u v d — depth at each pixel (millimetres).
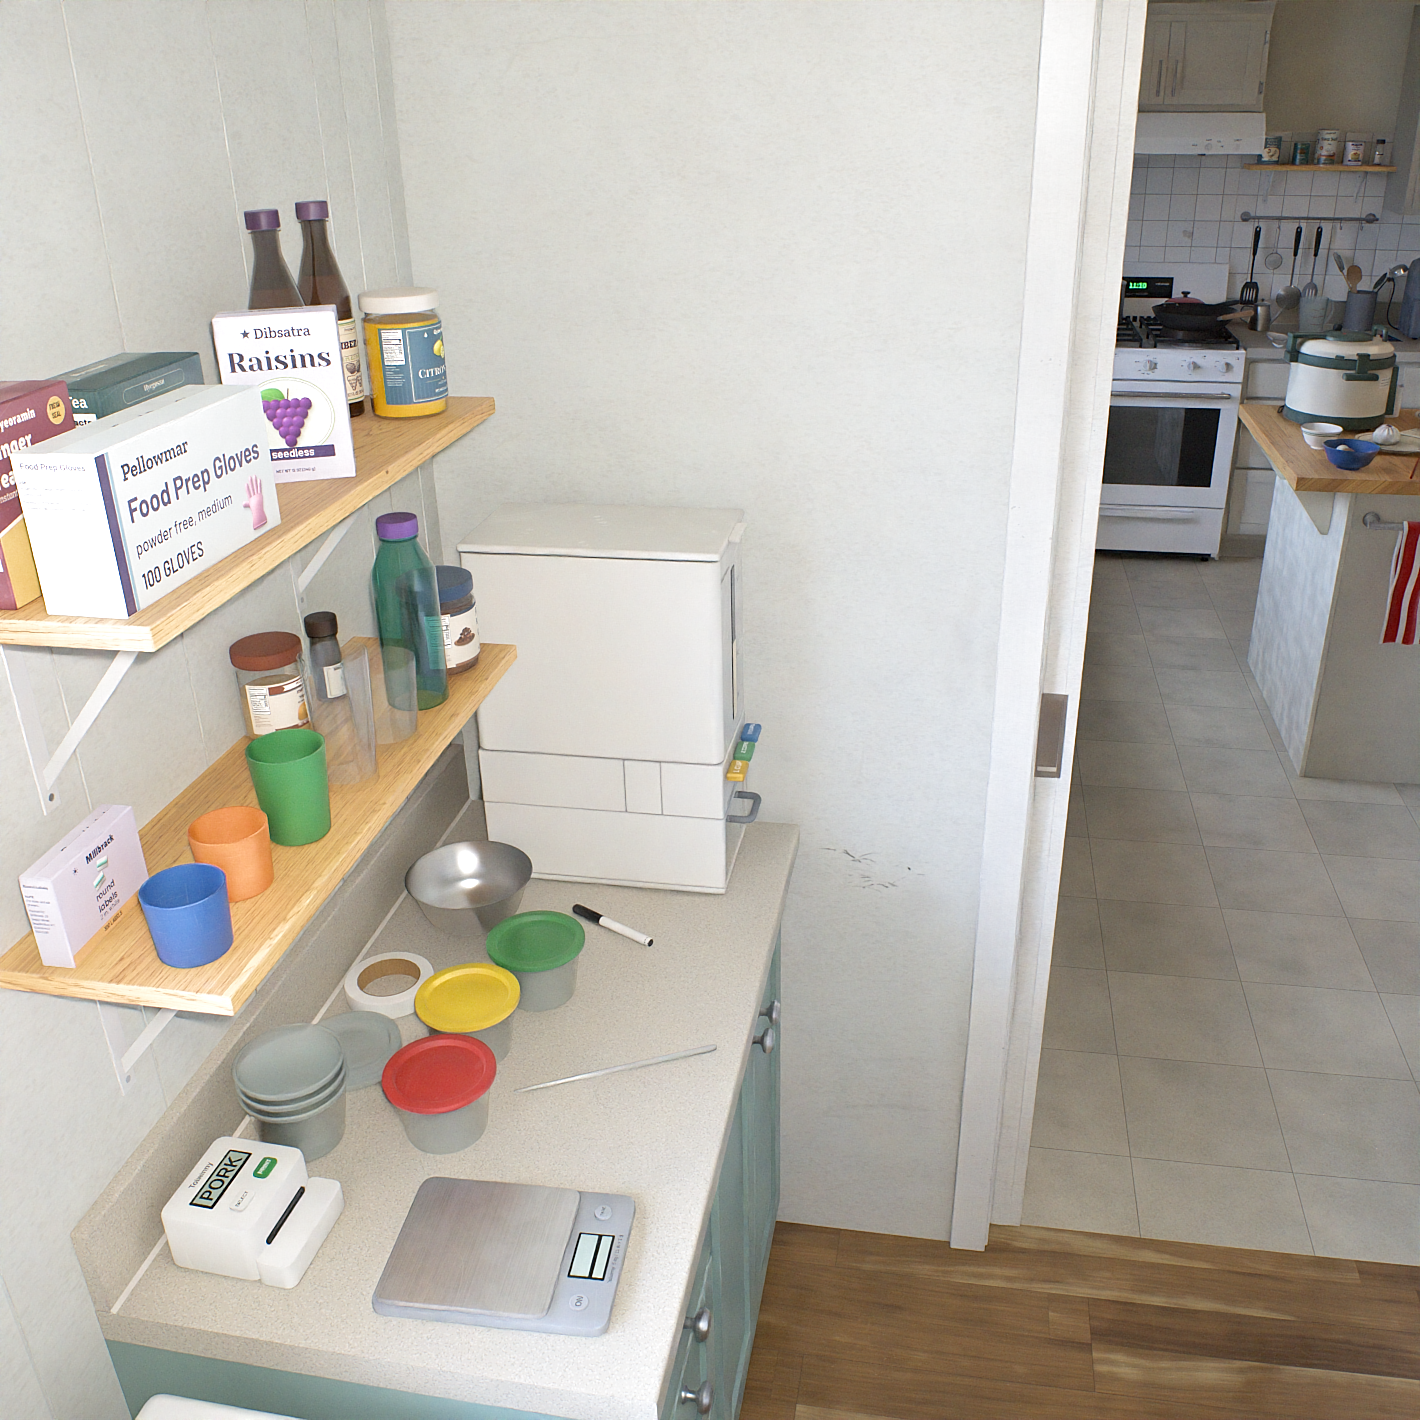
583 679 1738
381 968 1689
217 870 1082
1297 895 3366
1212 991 3023
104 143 1145
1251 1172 2517
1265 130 5461
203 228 1306
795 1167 2379
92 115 1125
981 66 1580
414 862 1802
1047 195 1613
